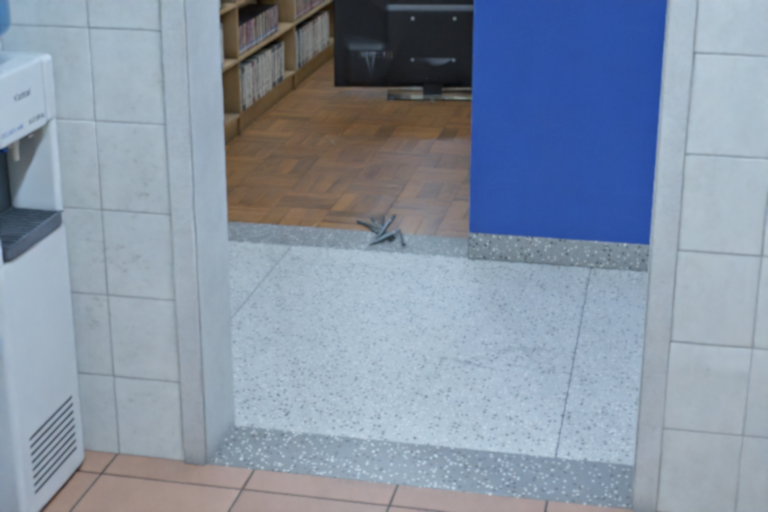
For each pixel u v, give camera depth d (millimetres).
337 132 5920
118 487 2987
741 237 2655
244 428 3257
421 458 3117
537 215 4300
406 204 4941
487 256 4375
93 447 3140
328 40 7283
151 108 2824
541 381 3511
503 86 4183
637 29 4040
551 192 4265
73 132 2880
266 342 3747
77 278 2998
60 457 2929
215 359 3084
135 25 2770
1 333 2644
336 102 6456
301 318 3912
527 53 4133
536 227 4314
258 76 6051
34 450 2799
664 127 2601
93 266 2979
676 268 2704
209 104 2915
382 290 4123
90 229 2950
